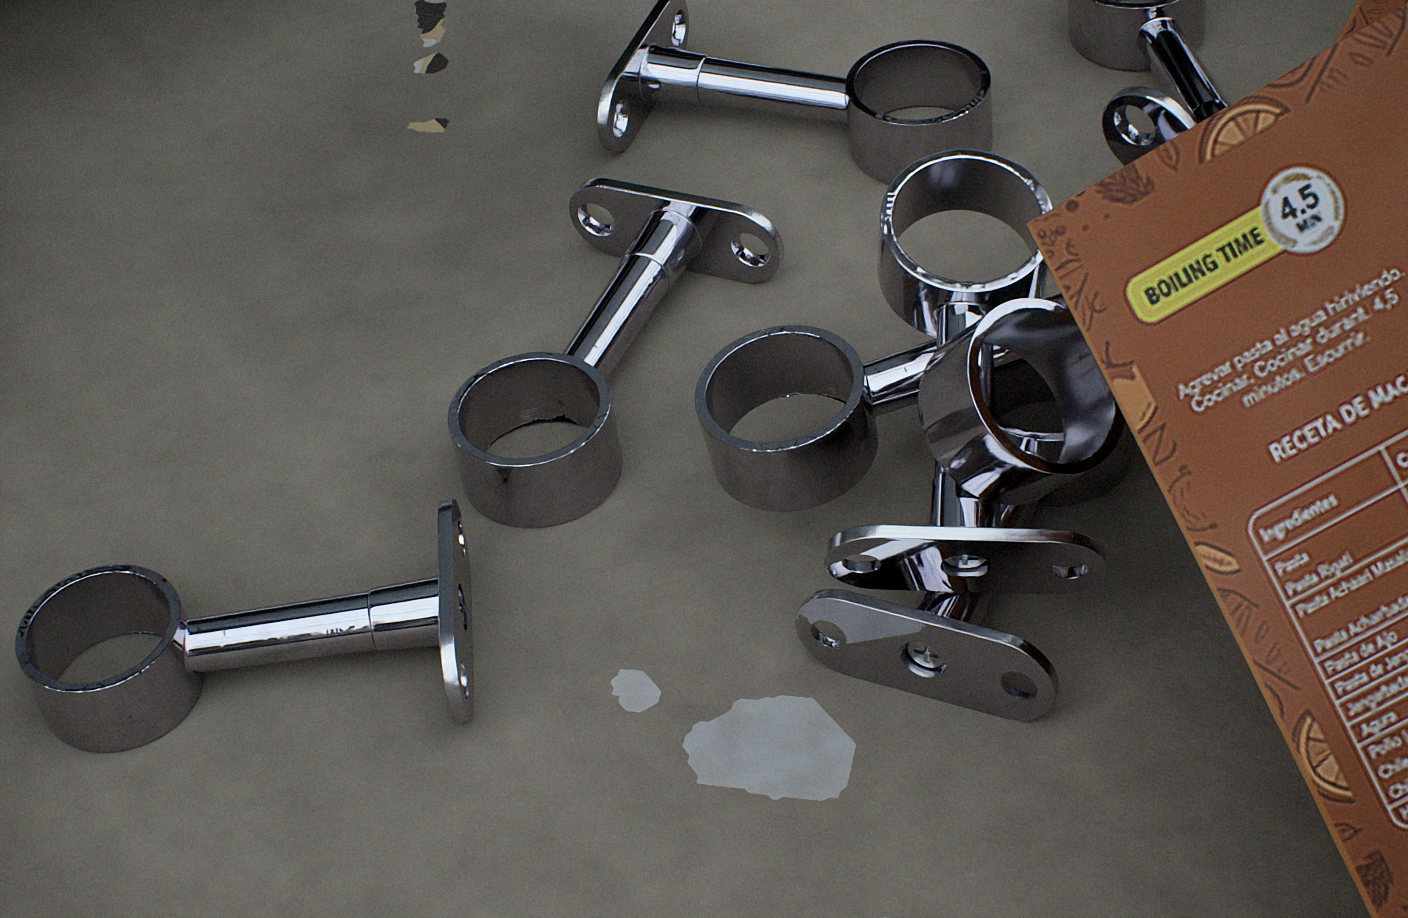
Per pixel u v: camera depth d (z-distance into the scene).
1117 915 0.389
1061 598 0.436
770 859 0.404
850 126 0.523
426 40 0.578
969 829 0.404
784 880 0.400
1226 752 0.409
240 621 0.435
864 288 0.500
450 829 0.415
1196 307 0.355
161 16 0.599
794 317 0.496
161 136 0.563
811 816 0.409
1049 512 0.451
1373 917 0.339
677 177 0.531
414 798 0.420
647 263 0.491
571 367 0.469
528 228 0.525
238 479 0.480
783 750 0.419
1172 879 0.392
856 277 0.502
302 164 0.549
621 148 0.537
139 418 0.496
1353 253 0.347
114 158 0.559
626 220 0.506
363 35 0.583
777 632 0.438
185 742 0.434
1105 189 0.362
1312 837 0.395
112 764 0.433
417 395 0.492
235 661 0.435
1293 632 0.346
